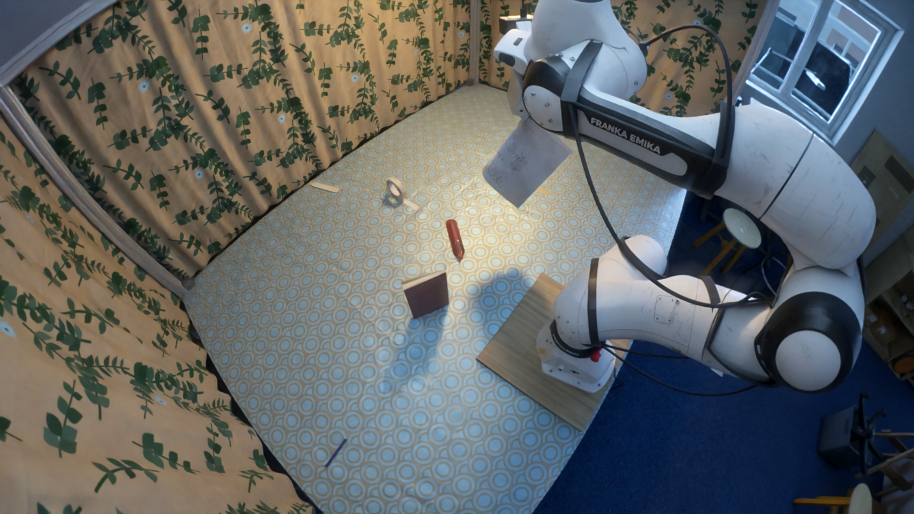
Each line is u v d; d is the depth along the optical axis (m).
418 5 1.083
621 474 1.167
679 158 0.238
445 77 1.512
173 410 0.403
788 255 1.864
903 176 0.762
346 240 0.994
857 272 0.155
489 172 0.748
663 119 0.239
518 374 0.732
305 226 1.032
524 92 0.337
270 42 0.735
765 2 0.524
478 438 0.659
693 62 0.888
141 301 0.597
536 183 0.695
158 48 0.471
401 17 1.056
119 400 0.277
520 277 0.911
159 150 0.622
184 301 0.849
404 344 0.796
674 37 0.876
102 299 0.399
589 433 1.299
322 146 1.145
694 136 0.220
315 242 0.991
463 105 1.487
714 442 1.184
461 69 1.556
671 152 0.240
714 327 0.292
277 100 0.877
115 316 0.429
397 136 1.330
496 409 0.699
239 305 0.850
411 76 1.297
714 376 1.399
